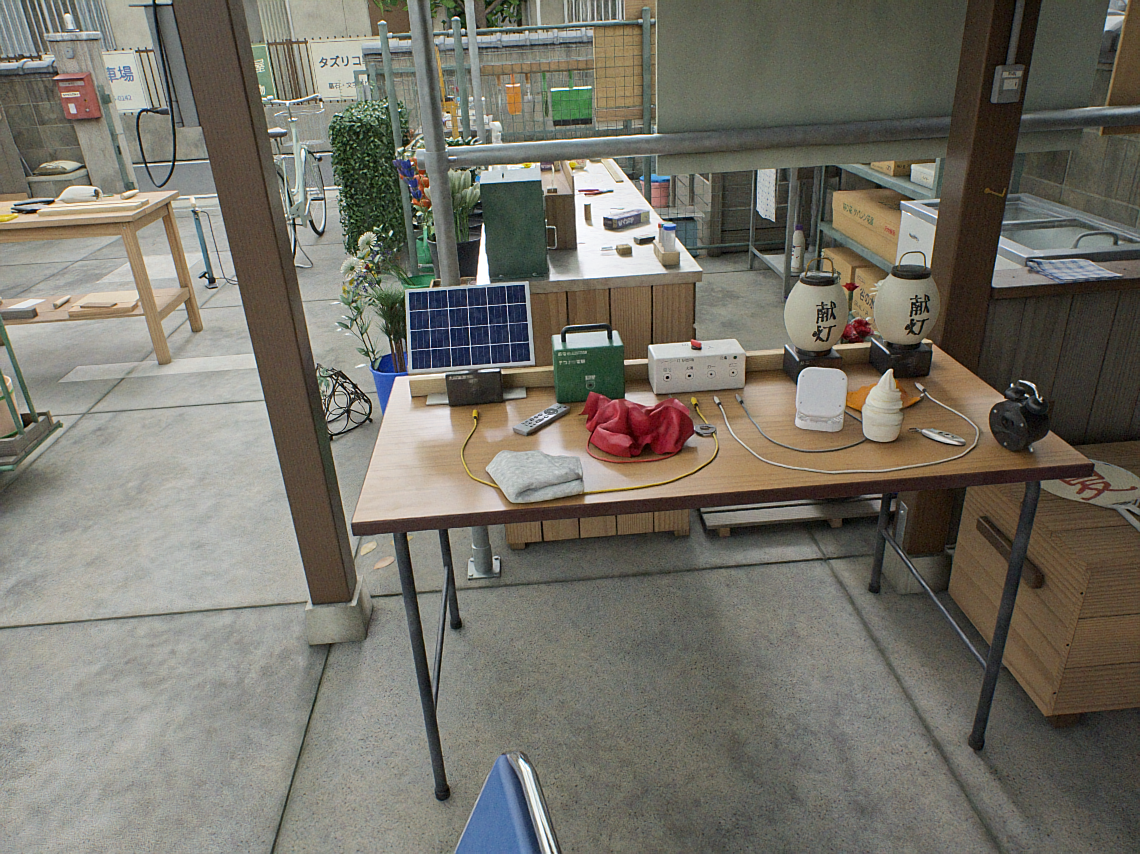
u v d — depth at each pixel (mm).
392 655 2157
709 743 1844
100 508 2923
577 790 1749
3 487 3101
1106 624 1693
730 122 2045
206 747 1907
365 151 5154
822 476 1456
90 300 4330
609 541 2577
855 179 4827
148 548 2674
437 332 1779
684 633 2176
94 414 3677
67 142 7819
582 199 3159
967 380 1792
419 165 1994
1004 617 1639
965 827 1624
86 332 4747
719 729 1878
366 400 3410
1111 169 2749
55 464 3252
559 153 2002
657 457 1550
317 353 4238
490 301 1797
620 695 1988
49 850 1682
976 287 1926
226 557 2605
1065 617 1697
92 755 1903
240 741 1918
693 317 2326
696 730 1879
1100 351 2073
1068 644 1708
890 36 1985
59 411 3727
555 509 1412
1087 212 2880
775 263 4746
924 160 3505
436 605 2335
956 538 2293
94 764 1879
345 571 2150
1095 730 1822
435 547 2596
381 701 2010
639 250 2422
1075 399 2128
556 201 2418
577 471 1434
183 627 2303
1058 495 1808
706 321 4377
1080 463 1451
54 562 2629
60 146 7830
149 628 2307
